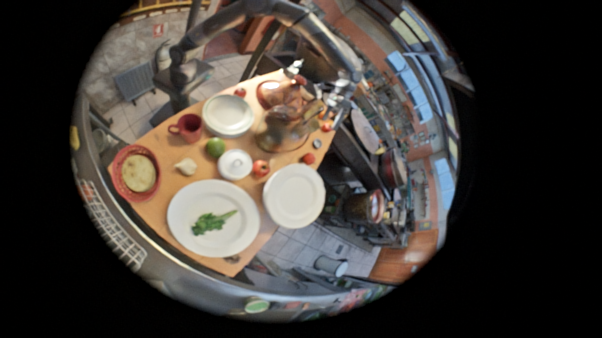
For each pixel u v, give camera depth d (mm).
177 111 754
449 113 1373
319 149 697
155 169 292
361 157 1090
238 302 146
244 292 195
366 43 2715
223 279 220
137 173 228
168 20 535
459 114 300
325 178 1700
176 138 370
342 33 2921
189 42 316
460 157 369
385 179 1121
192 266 202
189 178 346
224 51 1949
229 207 303
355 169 1226
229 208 301
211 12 792
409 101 2947
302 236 1278
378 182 1124
